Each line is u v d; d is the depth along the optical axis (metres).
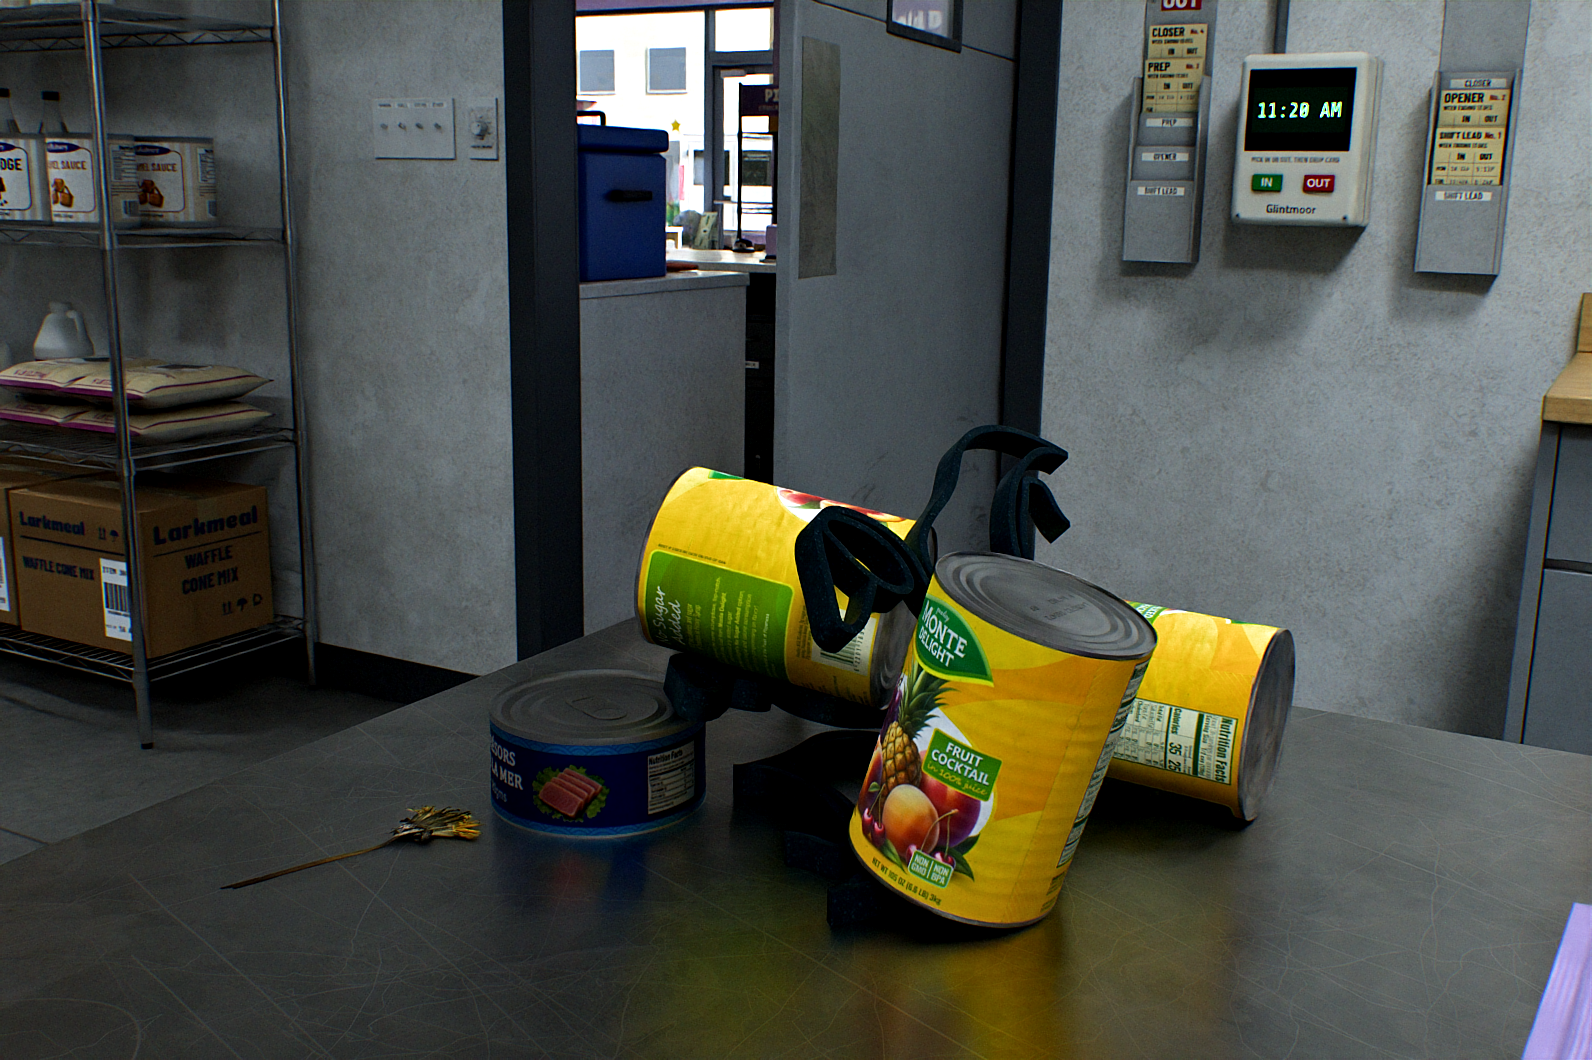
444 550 3.215
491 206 2.994
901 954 0.494
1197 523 2.432
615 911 0.520
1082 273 2.449
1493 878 0.558
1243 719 0.571
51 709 3.276
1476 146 2.106
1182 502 2.437
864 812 0.524
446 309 3.096
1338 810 0.617
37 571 3.221
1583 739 1.709
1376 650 2.333
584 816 0.576
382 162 3.108
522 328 2.996
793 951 0.495
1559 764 0.672
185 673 3.530
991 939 0.505
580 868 0.552
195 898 0.524
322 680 3.459
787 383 1.755
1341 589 2.342
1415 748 0.689
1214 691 0.578
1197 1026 0.455
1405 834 0.595
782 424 1.767
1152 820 0.604
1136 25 2.339
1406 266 2.216
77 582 3.165
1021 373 2.516
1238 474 2.387
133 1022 0.446
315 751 0.661
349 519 3.333
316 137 3.181
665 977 0.477
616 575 3.404
